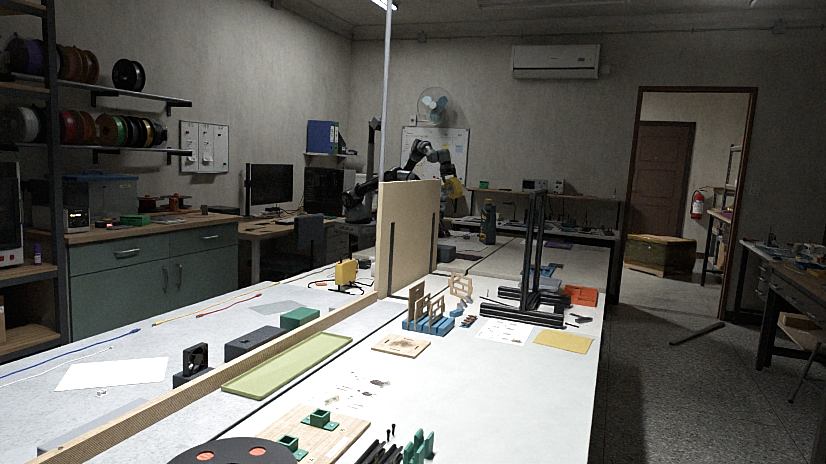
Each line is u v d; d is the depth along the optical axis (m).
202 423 1.013
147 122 3.190
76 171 2.991
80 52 2.758
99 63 3.051
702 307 5.144
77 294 2.458
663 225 8.196
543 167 5.150
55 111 2.252
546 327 1.797
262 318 1.656
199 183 3.880
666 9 4.441
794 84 4.329
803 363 3.745
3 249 2.202
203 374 1.147
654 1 4.249
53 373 1.189
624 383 3.214
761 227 4.531
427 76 5.479
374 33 5.633
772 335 3.588
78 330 2.481
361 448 0.959
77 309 2.465
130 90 3.053
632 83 4.773
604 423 2.696
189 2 3.616
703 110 7.816
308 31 4.972
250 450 0.822
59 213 2.315
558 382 1.300
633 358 3.647
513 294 2.124
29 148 2.740
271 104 4.570
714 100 7.749
